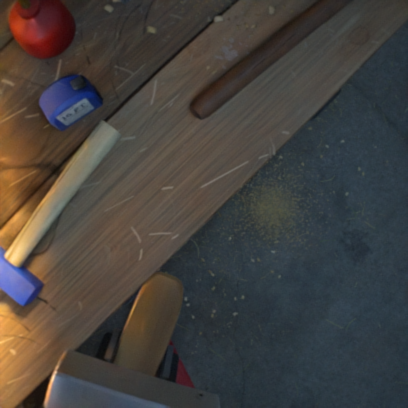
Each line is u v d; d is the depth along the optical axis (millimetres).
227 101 508
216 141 523
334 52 528
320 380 1397
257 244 1415
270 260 1413
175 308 300
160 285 300
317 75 526
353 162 1427
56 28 479
